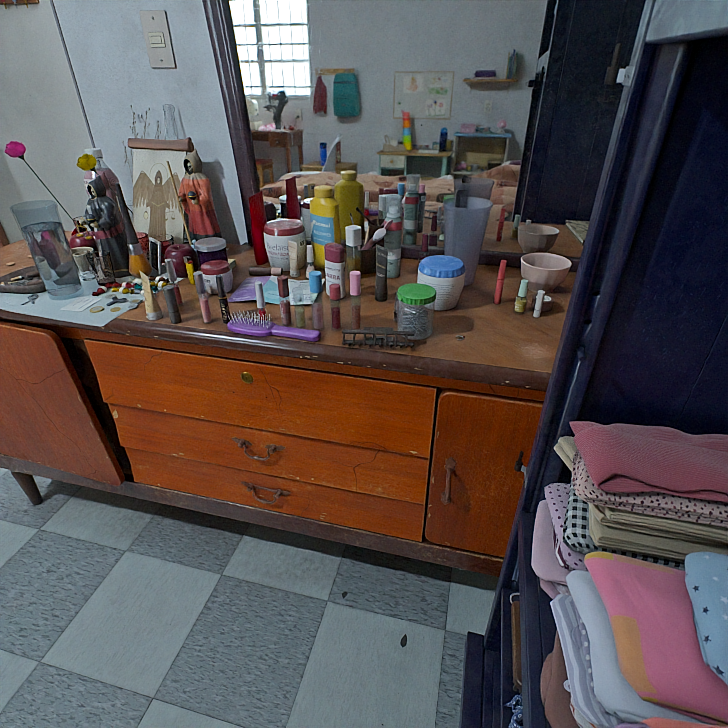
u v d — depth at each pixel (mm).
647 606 474
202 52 1112
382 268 945
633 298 575
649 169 487
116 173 1337
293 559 1293
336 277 951
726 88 450
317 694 1015
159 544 1336
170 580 1242
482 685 993
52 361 1014
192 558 1297
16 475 1373
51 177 2762
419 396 854
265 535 1359
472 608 1173
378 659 1074
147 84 1183
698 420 639
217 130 1201
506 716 725
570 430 680
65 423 1127
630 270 559
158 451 1124
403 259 1196
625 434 576
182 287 1053
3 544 1339
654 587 494
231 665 1065
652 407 646
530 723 533
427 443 903
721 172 486
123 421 1109
